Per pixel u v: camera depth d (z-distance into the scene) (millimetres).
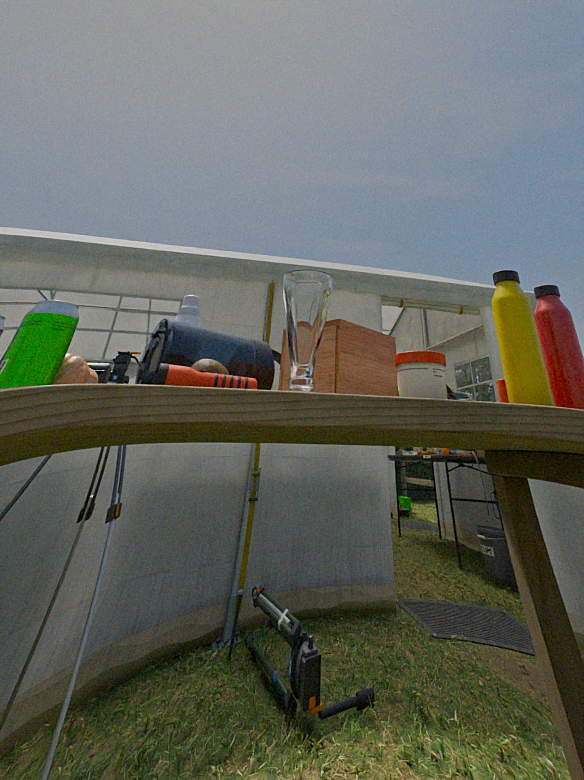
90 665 2978
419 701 2574
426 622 3292
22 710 2923
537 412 639
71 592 3034
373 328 4286
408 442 923
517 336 805
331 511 3450
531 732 2587
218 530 3240
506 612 3785
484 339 5912
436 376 717
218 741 2389
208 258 4170
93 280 3836
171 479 3296
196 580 3133
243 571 2974
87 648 2989
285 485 3447
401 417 584
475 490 5625
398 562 4586
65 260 3824
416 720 2463
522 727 2601
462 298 4688
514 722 2644
